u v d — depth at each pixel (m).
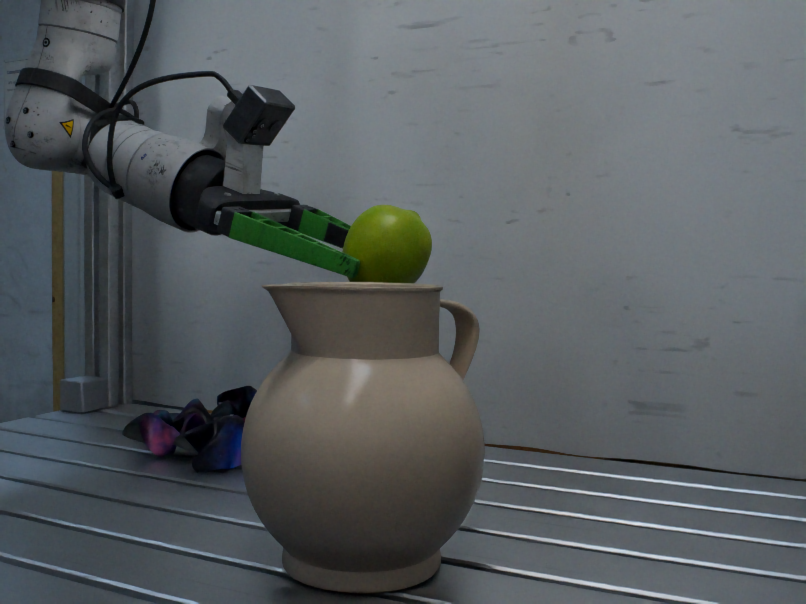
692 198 0.693
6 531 0.503
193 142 0.658
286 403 0.414
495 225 0.766
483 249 0.771
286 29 0.852
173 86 0.912
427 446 0.404
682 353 0.703
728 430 0.685
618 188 0.716
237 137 0.616
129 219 0.931
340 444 0.396
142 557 0.468
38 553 0.468
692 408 0.702
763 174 0.664
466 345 0.507
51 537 0.495
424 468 0.402
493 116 0.761
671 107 0.697
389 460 0.396
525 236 0.757
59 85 0.676
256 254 0.885
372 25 0.805
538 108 0.746
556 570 0.462
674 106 0.696
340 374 0.413
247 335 0.894
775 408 0.669
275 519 0.417
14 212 3.359
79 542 0.488
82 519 0.531
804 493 0.621
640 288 0.716
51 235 3.274
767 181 0.663
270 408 0.421
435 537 0.422
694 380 0.700
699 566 0.476
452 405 0.424
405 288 0.421
